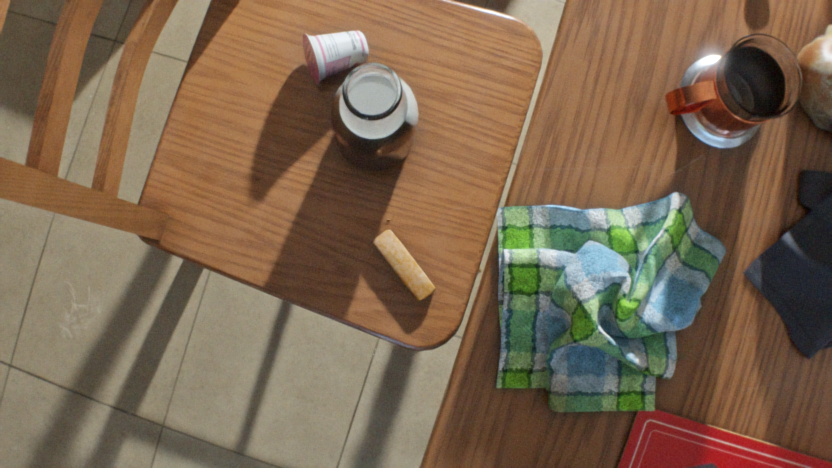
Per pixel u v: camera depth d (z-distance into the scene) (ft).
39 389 4.869
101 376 4.881
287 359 4.903
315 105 3.509
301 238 3.472
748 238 2.506
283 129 3.500
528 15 5.060
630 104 2.530
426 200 3.491
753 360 2.481
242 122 3.500
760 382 2.476
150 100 4.997
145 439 4.858
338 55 3.368
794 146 2.528
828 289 2.412
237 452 4.861
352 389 4.896
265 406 4.883
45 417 4.857
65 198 2.608
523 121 3.526
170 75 5.009
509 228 2.487
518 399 2.466
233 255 3.463
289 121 3.503
